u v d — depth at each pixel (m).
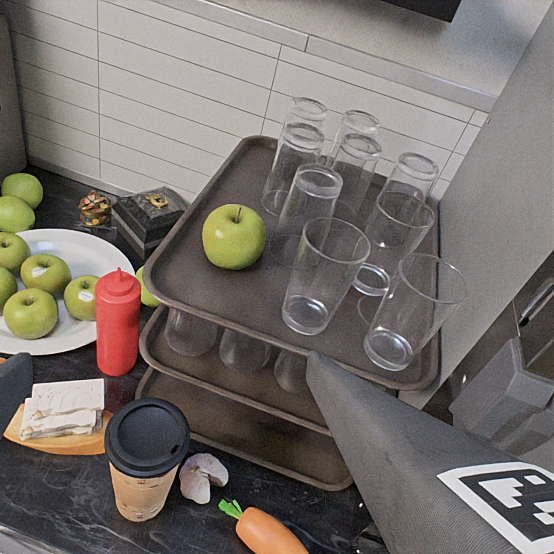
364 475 0.098
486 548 0.062
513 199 0.462
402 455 0.085
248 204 0.640
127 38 0.769
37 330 0.655
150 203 0.851
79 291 0.688
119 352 0.638
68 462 0.577
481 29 0.638
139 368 0.693
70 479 0.563
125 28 0.760
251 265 0.551
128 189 0.961
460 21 0.639
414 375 0.484
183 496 0.578
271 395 0.566
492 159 0.570
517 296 0.381
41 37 0.808
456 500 0.071
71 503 0.545
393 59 0.689
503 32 0.633
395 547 0.083
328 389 0.123
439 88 0.685
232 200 0.638
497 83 0.672
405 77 0.689
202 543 0.545
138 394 0.643
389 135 0.751
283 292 0.530
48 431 0.550
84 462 0.581
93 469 0.577
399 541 0.082
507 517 0.065
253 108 0.784
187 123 0.834
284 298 0.524
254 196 0.657
